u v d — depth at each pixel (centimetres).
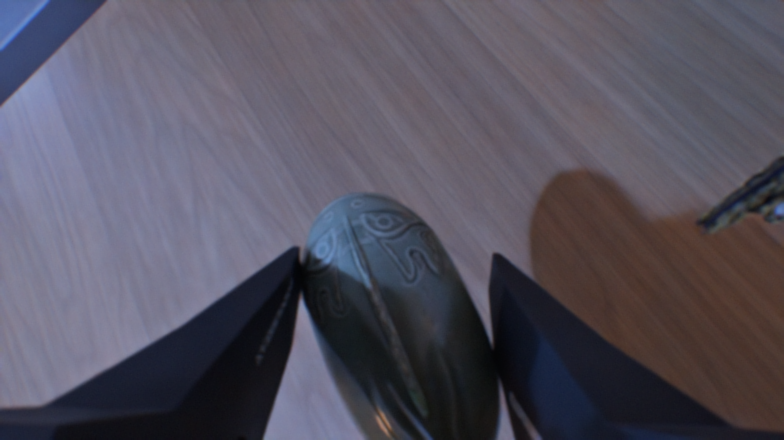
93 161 28.0
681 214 17.2
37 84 31.4
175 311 23.7
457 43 21.7
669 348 16.4
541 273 18.4
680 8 18.8
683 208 17.2
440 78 21.6
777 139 16.7
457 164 20.5
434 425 10.5
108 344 24.7
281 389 20.9
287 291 11.1
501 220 19.3
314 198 22.5
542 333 9.3
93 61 30.0
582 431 7.9
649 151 18.0
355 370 11.0
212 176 24.8
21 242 28.6
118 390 7.5
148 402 7.3
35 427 5.0
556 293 18.0
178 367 8.0
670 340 16.5
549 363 9.0
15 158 30.5
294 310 12.0
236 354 9.0
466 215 19.8
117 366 8.0
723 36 18.0
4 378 26.7
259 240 23.0
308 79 24.1
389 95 22.3
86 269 26.4
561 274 18.1
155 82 27.7
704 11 18.4
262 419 10.5
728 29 18.0
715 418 7.4
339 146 22.6
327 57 24.0
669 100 18.2
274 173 23.5
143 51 28.6
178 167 25.7
